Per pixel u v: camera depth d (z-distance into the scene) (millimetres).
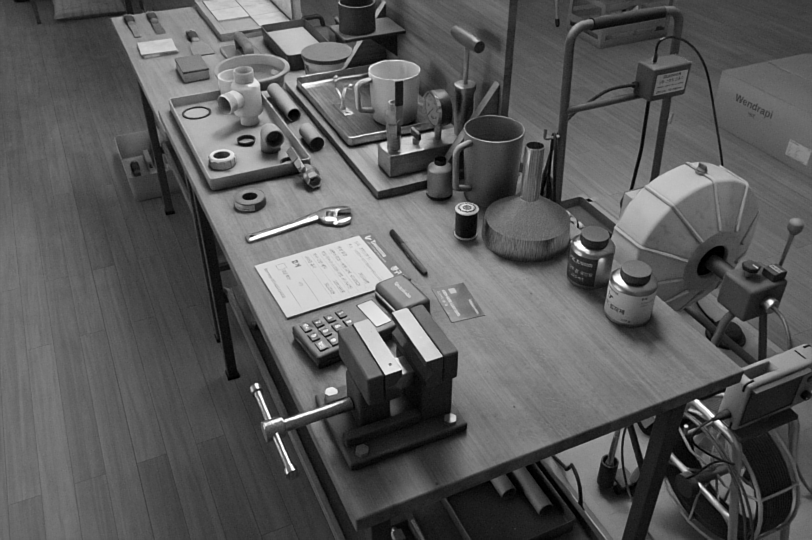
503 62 1396
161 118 1727
